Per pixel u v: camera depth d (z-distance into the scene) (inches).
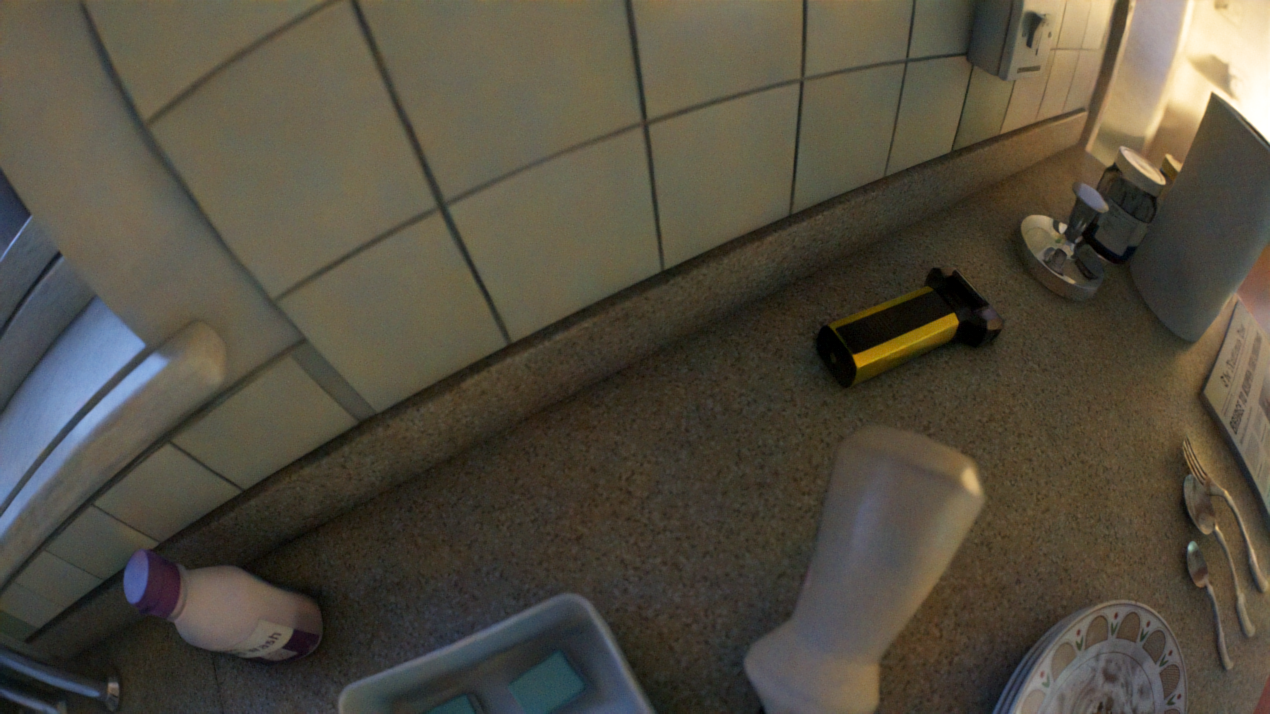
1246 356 8.80
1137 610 6.02
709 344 13.39
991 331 11.31
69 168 3.49
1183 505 7.70
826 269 14.40
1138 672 5.44
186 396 6.46
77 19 2.11
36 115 2.47
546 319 11.04
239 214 5.86
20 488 5.32
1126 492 8.63
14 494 5.20
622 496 11.32
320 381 9.13
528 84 6.90
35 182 3.08
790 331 13.26
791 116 9.76
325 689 9.17
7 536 4.60
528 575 10.52
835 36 8.43
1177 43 17.58
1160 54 20.72
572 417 12.70
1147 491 8.40
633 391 12.88
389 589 10.61
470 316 9.91
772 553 10.05
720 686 8.64
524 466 12.09
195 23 3.48
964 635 8.12
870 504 6.73
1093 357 11.08
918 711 7.47
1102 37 12.15
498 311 10.19
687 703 8.53
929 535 6.21
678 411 12.37
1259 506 6.10
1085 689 5.85
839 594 6.78
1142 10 19.39
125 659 9.27
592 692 8.76
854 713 6.09
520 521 11.28
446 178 7.47
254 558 11.24
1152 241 10.91
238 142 5.11
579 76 7.17
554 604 8.31
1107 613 6.33
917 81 10.41
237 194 5.63
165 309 6.20
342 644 9.85
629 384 13.02
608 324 11.66
